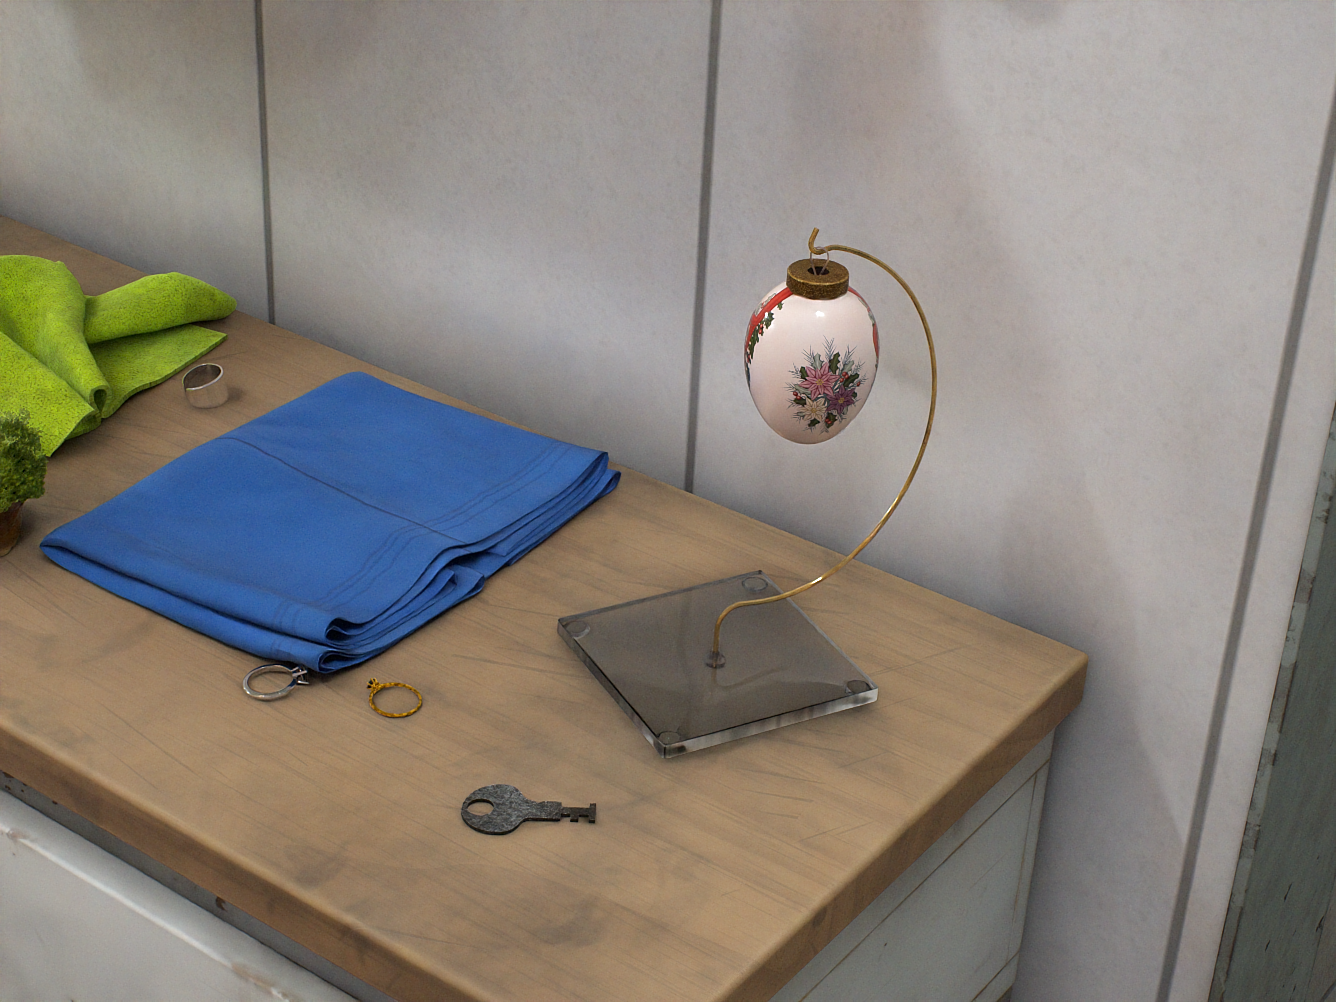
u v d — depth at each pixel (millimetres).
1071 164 834
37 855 835
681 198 949
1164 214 820
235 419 1028
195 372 1044
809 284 798
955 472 919
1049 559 908
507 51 974
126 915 814
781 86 897
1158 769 915
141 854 826
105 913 822
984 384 894
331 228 1081
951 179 867
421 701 847
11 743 827
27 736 821
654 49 927
